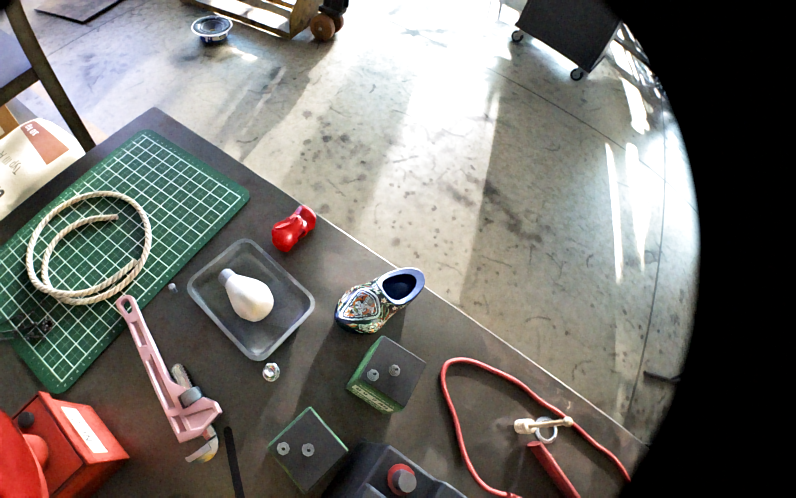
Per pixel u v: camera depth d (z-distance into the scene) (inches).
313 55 88.29
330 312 20.96
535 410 18.78
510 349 20.45
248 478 16.61
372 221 64.64
